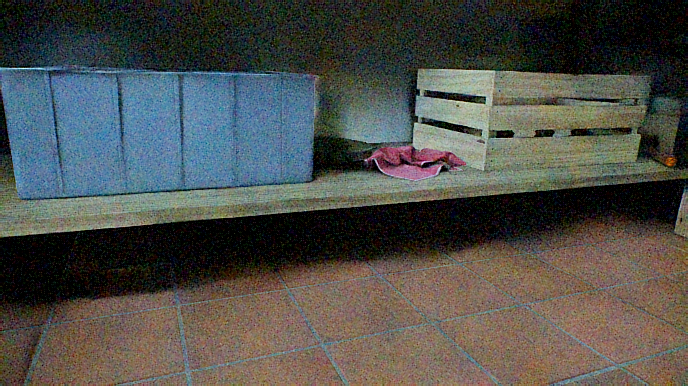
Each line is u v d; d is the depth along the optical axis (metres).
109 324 0.768
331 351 0.717
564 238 1.246
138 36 1.143
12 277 0.918
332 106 1.379
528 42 1.585
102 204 0.727
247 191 0.830
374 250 1.118
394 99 1.450
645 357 0.732
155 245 1.101
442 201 1.555
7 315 0.783
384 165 1.037
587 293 0.937
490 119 1.039
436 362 0.699
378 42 1.382
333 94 1.371
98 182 0.760
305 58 1.312
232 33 1.223
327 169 1.029
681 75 1.914
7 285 0.885
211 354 0.699
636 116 1.212
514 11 1.532
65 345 0.708
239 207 0.763
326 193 0.836
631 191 1.782
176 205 0.736
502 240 1.219
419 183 0.933
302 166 0.886
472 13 1.475
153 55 1.166
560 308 0.873
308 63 1.319
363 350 0.722
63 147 0.728
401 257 1.082
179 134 0.783
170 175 0.800
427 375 0.668
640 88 1.191
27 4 1.045
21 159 0.711
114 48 1.131
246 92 0.812
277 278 0.954
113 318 0.786
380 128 1.457
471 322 0.813
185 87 0.773
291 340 0.741
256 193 0.820
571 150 1.156
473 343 0.751
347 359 0.698
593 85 1.128
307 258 1.058
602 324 0.822
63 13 1.074
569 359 0.718
